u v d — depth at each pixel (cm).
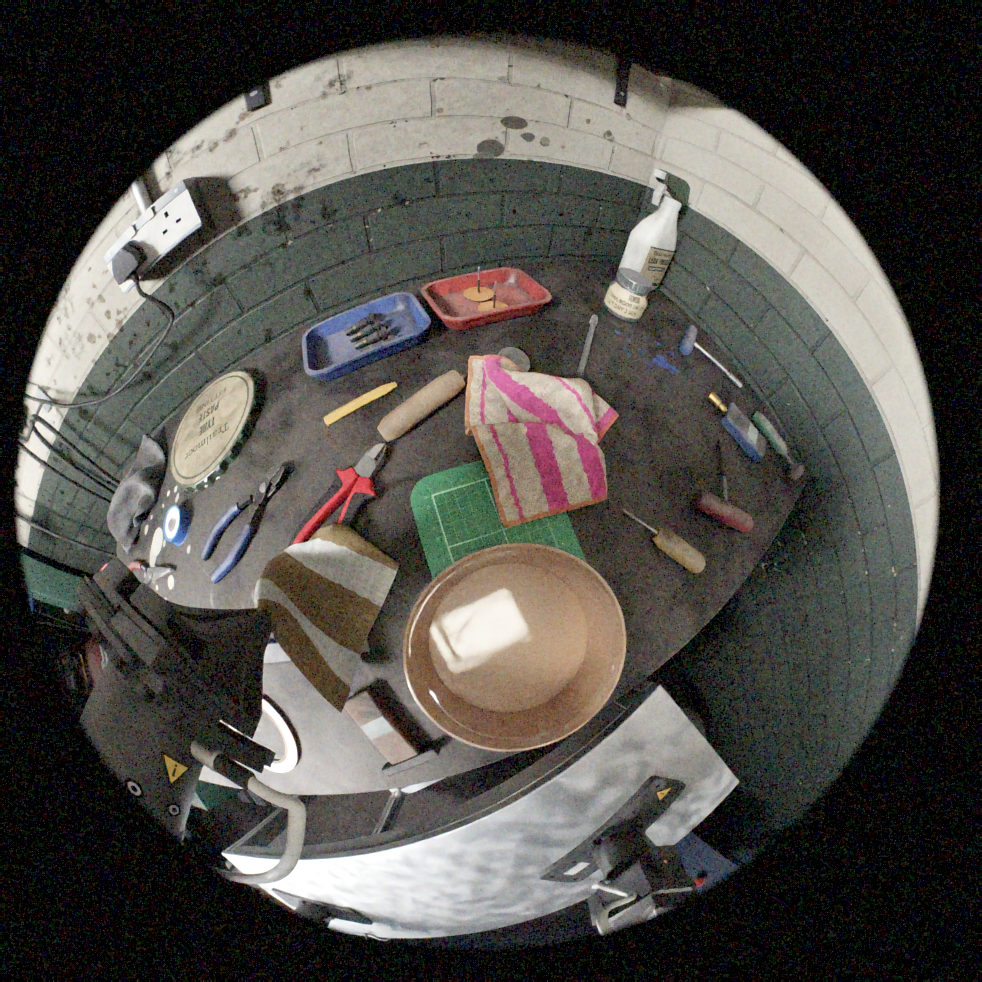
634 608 23.4
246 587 23.3
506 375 26.9
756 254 19.8
